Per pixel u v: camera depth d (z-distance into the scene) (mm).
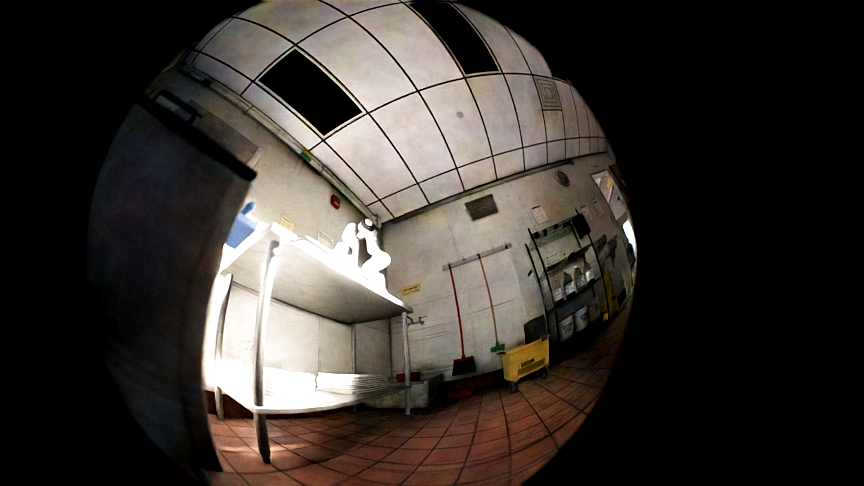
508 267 1871
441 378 1729
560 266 1283
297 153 1939
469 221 2416
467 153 2034
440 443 495
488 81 1021
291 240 723
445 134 1850
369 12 466
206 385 629
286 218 1574
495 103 1264
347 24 646
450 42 701
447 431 617
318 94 1465
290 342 1253
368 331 2083
